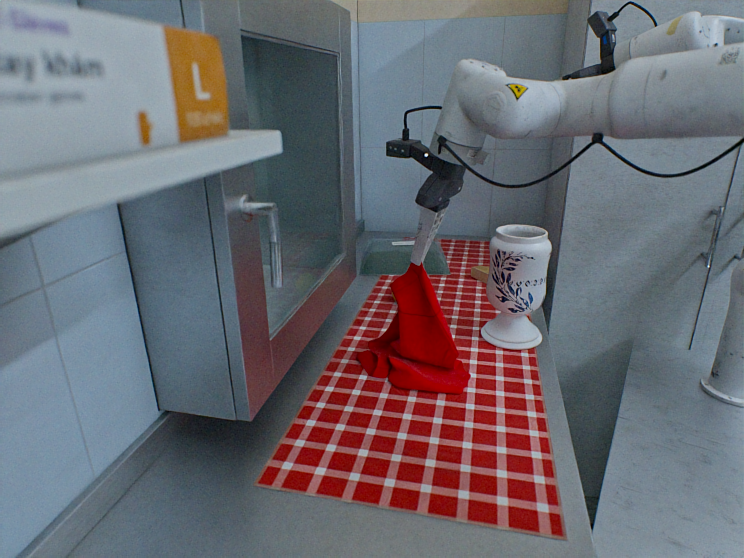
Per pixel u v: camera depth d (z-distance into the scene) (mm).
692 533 742
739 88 439
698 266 1248
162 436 717
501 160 1668
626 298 1318
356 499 631
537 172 1655
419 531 584
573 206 1267
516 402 821
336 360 957
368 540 574
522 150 1641
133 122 264
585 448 1507
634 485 834
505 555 553
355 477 666
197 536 582
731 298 1026
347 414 797
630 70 511
